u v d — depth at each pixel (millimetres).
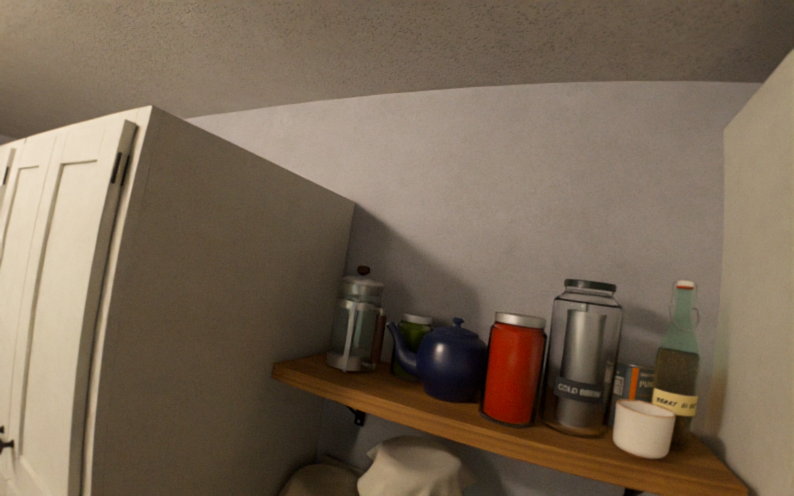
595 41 636
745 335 494
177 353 540
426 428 558
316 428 903
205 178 560
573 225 742
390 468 599
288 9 684
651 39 593
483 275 806
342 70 895
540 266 758
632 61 666
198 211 555
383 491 584
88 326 439
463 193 854
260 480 727
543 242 763
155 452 509
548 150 786
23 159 652
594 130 750
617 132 729
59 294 490
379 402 597
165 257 511
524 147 809
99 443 431
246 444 686
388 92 977
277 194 711
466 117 879
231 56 884
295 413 821
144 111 474
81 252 456
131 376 473
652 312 657
